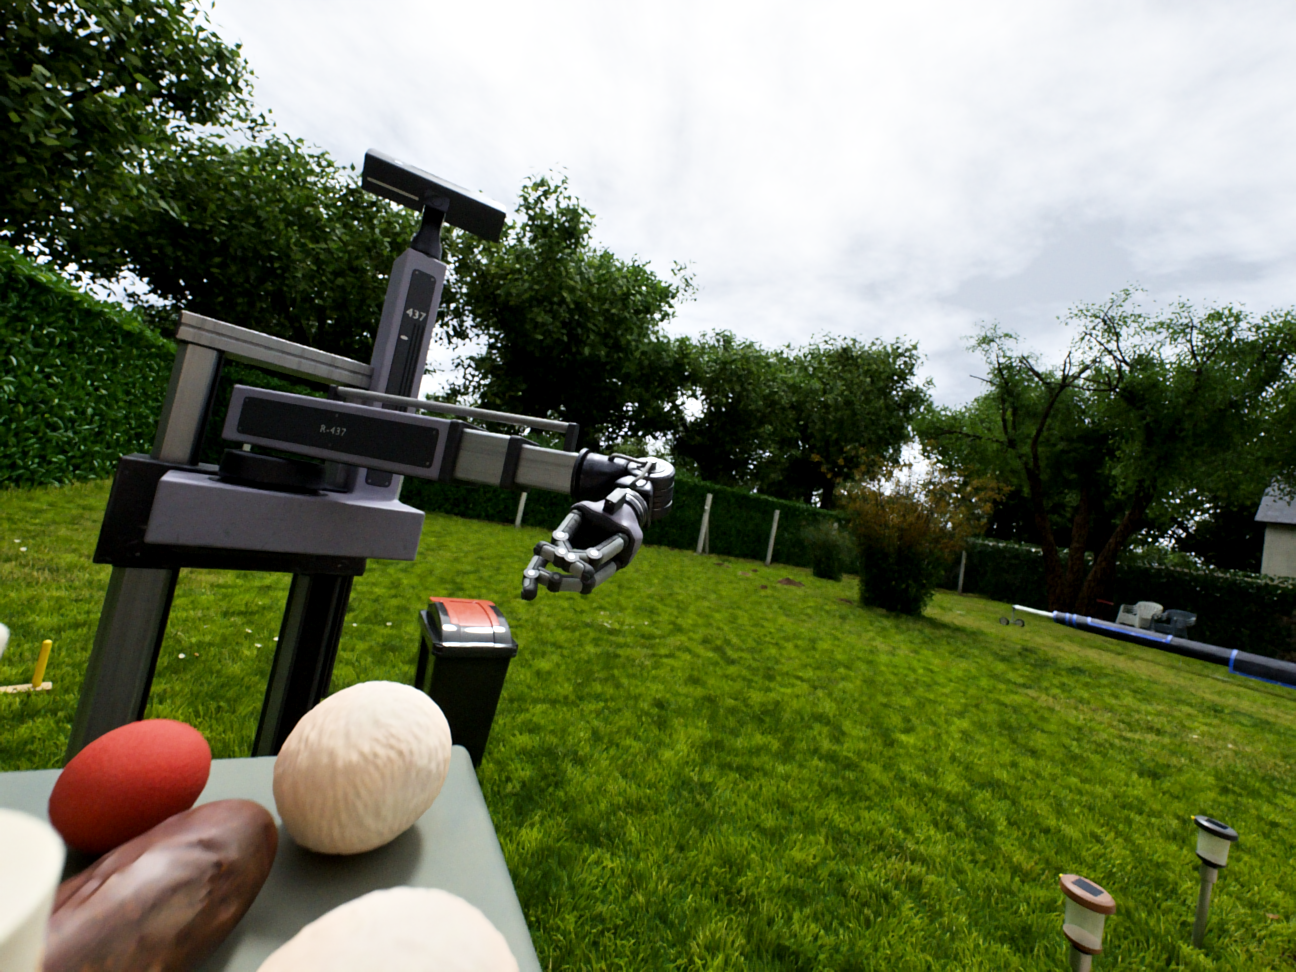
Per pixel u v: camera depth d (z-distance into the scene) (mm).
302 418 782
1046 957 1342
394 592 3697
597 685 2627
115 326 5950
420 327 1021
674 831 1547
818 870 1521
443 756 338
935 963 1220
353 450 761
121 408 6484
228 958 242
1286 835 2426
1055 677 5300
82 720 801
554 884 1275
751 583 9088
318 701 1007
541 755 1832
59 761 1372
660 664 3195
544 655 2977
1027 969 1253
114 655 814
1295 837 2386
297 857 309
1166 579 15244
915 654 5257
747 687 3136
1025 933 1383
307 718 323
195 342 852
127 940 198
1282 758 3736
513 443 724
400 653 2533
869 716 2899
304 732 310
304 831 290
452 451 732
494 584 4663
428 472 737
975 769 2451
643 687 2727
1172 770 2980
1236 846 2165
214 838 240
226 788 357
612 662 3048
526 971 264
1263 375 11035
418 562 5016
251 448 9895
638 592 5725
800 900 1347
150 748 289
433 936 168
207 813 251
